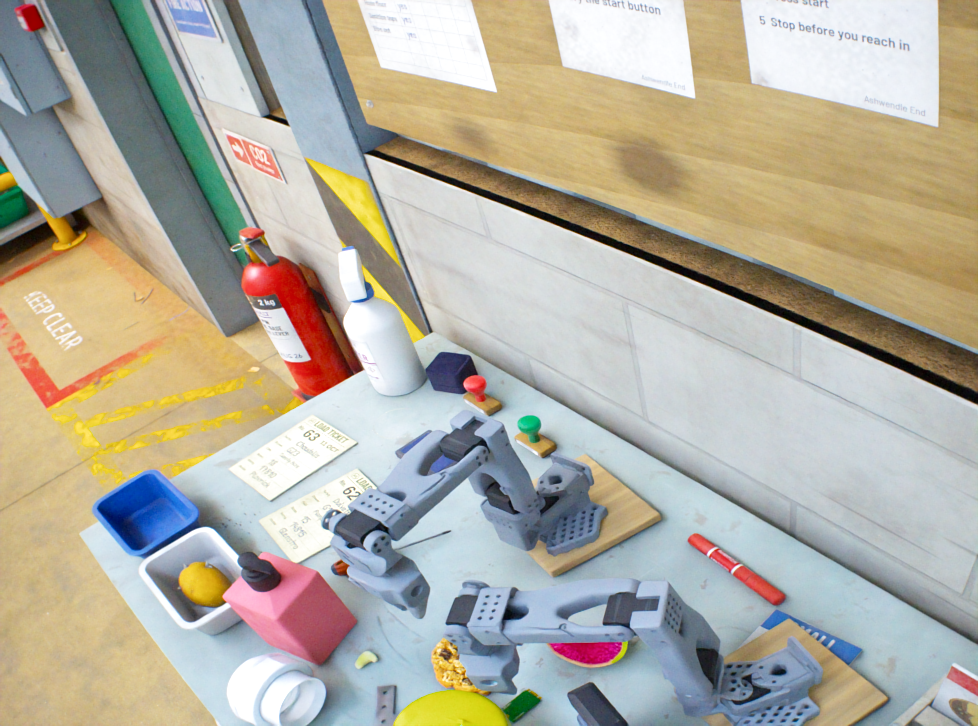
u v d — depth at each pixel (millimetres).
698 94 681
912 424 786
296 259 1811
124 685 1981
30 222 3728
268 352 2889
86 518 2433
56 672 2031
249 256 1776
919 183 585
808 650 906
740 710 815
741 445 1034
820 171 647
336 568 1081
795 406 904
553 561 1046
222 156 1711
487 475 965
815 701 860
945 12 473
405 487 843
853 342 790
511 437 1237
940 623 922
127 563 1162
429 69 934
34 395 2940
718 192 749
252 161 1595
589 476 1054
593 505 1081
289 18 1097
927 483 824
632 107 749
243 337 2978
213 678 1004
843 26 535
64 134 2916
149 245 3029
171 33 1479
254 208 1795
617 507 1093
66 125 2839
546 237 1036
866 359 776
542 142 884
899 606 947
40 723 1917
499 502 973
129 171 2470
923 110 539
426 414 1297
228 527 1186
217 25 1300
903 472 841
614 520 1078
